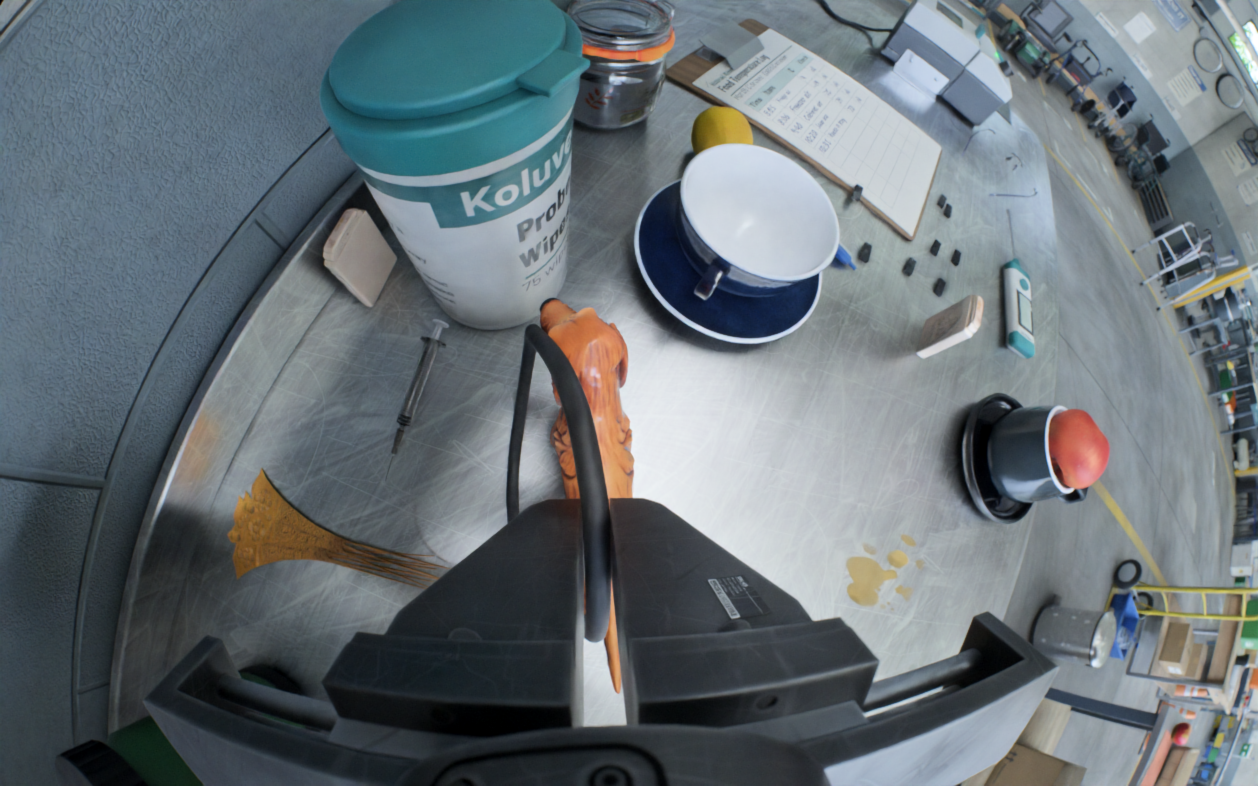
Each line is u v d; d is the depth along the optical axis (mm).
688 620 73
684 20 405
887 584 314
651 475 297
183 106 94
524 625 69
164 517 180
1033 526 1448
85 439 111
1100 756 1355
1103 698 1416
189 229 141
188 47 75
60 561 93
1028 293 394
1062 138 2457
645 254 309
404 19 110
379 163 124
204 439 204
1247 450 2531
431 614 69
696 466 304
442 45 110
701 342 322
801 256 305
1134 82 2132
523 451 285
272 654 221
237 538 229
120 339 122
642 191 339
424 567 258
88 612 115
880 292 365
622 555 95
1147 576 1657
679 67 376
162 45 61
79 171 57
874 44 480
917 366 357
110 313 109
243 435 245
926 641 311
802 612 74
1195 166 2003
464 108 114
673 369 314
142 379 147
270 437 252
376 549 252
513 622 70
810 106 397
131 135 76
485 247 192
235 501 237
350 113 109
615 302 316
